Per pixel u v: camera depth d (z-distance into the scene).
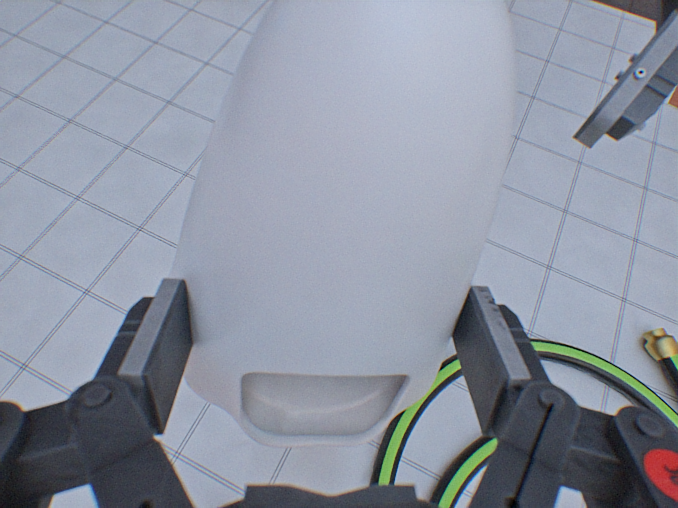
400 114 0.066
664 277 0.426
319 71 0.066
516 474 0.081
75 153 0.449
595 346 0.389
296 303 0.096
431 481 0.332
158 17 0.551
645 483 0.087
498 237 0.435
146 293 0.385
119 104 0.482
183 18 0.553
